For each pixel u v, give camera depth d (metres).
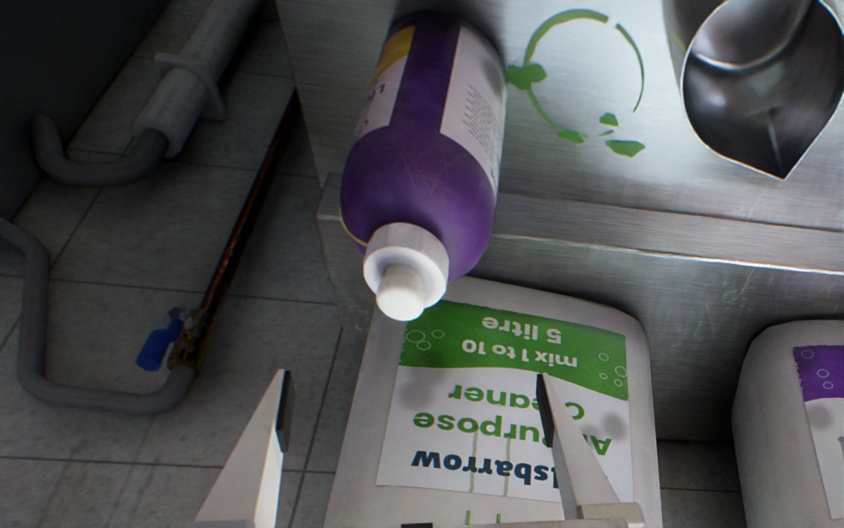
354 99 0.430
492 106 0.377
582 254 0.474
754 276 0.499
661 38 0.413
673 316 0.524
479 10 0.395
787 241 0.511
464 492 0.381
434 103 0.339
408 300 0.306
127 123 0.766
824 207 0.513
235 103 0.820
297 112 0.789
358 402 0.414
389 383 0.413
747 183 0.493
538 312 0.474
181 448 0.560
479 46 0.389
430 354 0.427
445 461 0.388
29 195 0.682
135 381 0.587
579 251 0.472
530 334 0.460
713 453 0.653
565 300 0.489
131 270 0.652
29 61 0.671
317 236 0.721
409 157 0.314
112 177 0.662
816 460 0.456
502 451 0.403
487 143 0.357
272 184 0.752
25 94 0.667
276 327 0.645
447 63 0.362
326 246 0.456
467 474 0.388
